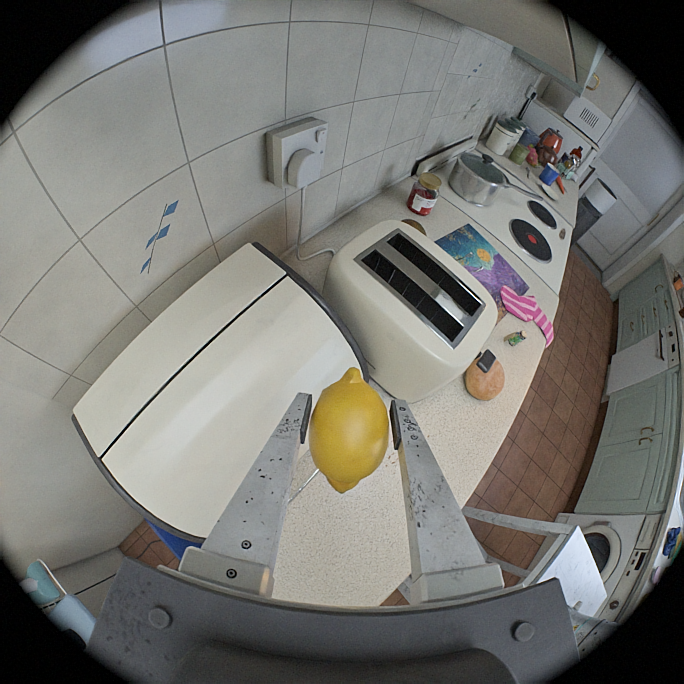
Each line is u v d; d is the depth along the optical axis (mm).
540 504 1256
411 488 104
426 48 323
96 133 135
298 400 157
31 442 247
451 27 287
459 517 89
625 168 1315
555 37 61
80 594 421
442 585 63
